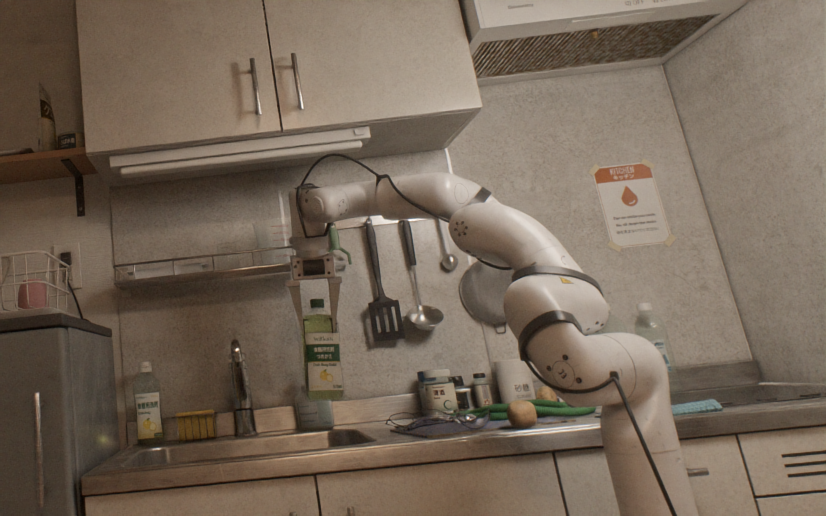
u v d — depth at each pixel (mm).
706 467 1310
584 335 1211
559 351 1114
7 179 2118
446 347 1947
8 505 1357
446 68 1801
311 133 1816
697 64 1967
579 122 2087
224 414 1926
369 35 1839
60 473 1366
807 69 1610
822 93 1578
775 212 1752
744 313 1900
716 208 1959
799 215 1680
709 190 1979
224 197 2102
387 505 1330
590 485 1315
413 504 1327
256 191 2100
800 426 1333
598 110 2093
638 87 2103
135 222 2100
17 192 2157
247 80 1830
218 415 1926
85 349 1623
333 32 1848
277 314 2001
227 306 2017
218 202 2099
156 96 1835
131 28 1892
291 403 1936
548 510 1309
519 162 2068
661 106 2083
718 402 1461
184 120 1813
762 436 1317
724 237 1941
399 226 2043
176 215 2097
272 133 1808
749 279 1866
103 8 1913
